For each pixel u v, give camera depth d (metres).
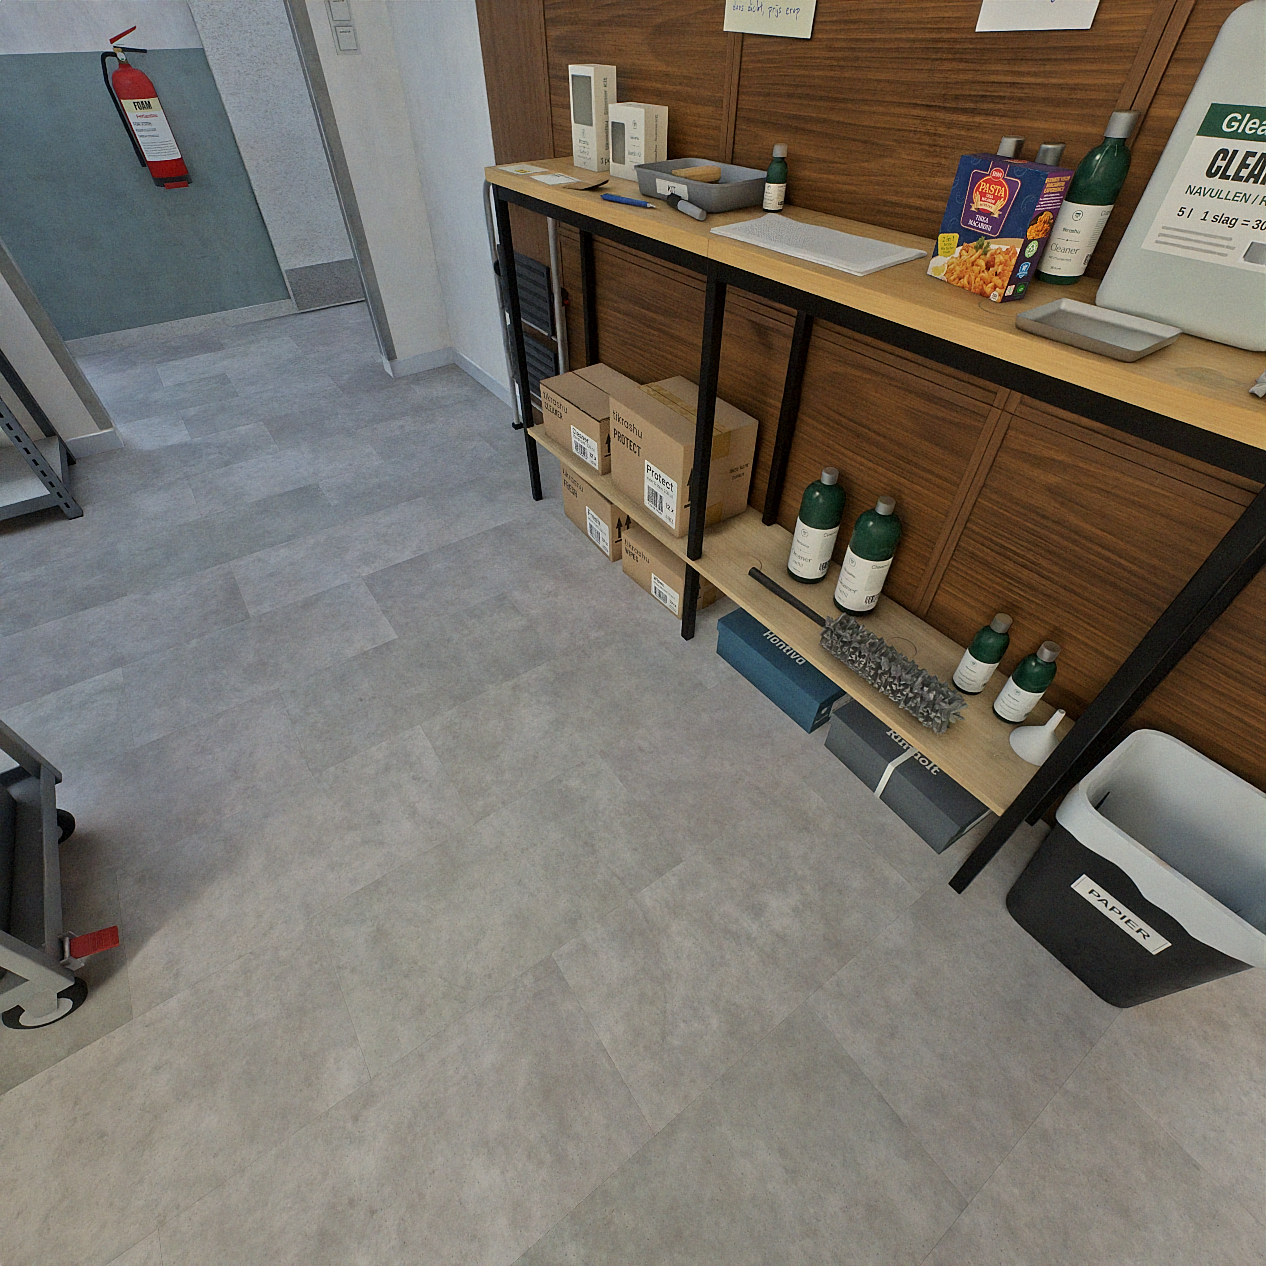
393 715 1.463
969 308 0.755
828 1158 0.893
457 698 1.497
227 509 2.080
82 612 1.728
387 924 1.128
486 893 1.166
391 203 2.440
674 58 1.250
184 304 3.157
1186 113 0.614
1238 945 0.778
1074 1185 0.869
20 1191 0.876
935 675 1.100
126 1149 0.908
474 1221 0.850
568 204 1.263
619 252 1.628
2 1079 0.969
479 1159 0.896
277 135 2.954
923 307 0.761
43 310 2.107
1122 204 0.786
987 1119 0.922
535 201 1.381
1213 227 0.628
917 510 1.210
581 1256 0.825
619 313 1.741
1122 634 0.993
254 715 1.467
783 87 1.088
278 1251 0.831
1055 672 1.021
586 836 1.244
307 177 3.102
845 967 1.070
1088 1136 0.907
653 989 1.049
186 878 1.192
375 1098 0.947
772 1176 0.879
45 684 1.542
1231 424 0.573
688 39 1.205
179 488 2.176
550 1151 0.901
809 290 0.883
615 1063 0.976
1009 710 1.087
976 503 1.105
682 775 1.341
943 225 0.807
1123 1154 0.892
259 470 2.256
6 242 2.702
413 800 1.305
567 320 1.981
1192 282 0.657
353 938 1.111
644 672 1.550
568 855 1.216
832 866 1.195
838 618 1.219
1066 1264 0.815
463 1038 1.002
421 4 1.929
